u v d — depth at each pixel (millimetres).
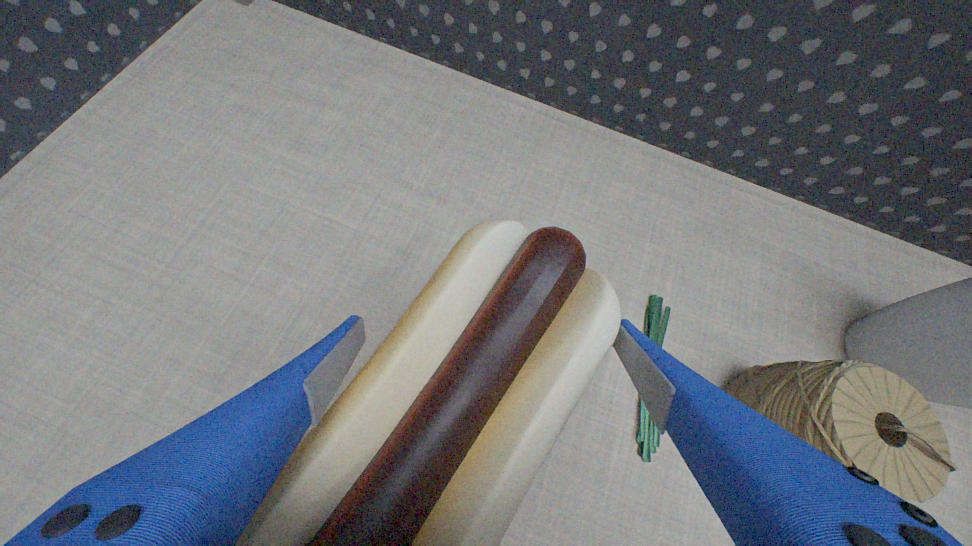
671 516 204
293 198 252
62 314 211
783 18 195
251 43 300
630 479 209
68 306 213
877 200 269
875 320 233
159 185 246
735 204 288
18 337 204
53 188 238
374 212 255
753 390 202
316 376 84
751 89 233
